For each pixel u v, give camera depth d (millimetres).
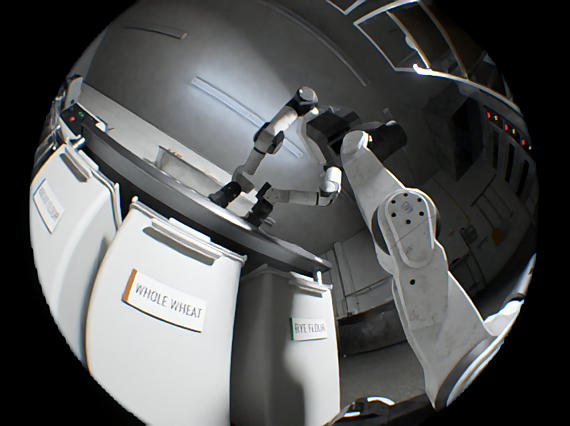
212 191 1460
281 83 2016
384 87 1919
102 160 333
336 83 1992
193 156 1695
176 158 1156
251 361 285
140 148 1136
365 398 154
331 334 435
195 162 1667
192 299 255
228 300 311
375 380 538
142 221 261
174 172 1279
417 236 178
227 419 86
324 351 368
